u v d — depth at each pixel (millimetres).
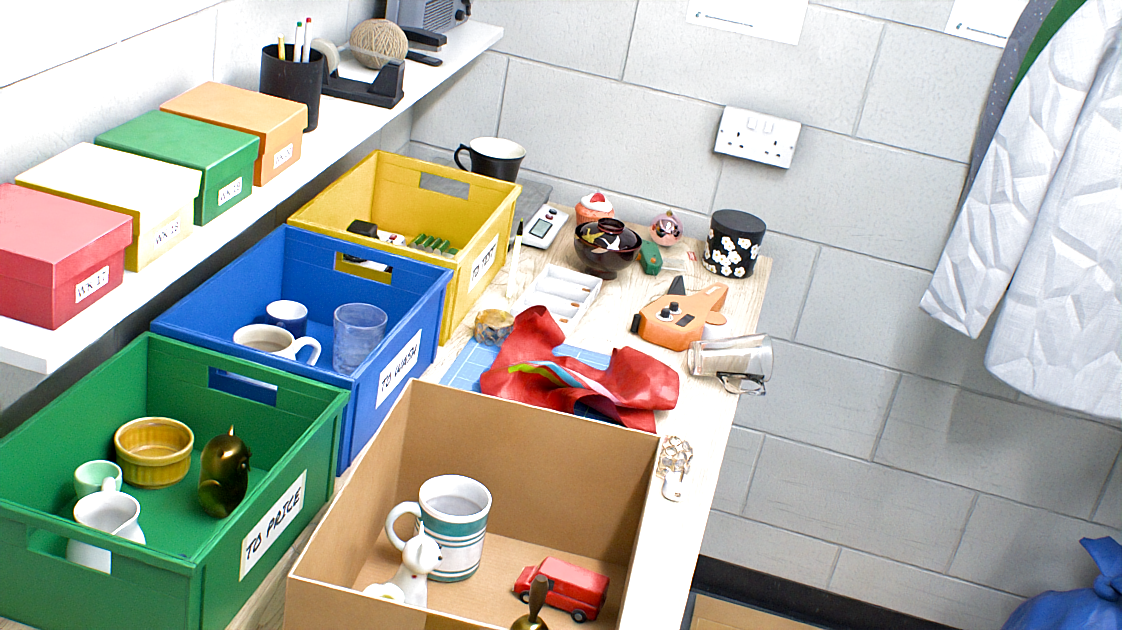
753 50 2312
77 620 1239
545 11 2373
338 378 1500
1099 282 1959
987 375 2470
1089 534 2563
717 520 2761
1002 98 2149
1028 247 1990
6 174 1262
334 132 1691
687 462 1686
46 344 1107
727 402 1908
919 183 2343
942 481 2591
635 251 2180
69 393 1373
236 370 1496
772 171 2399
